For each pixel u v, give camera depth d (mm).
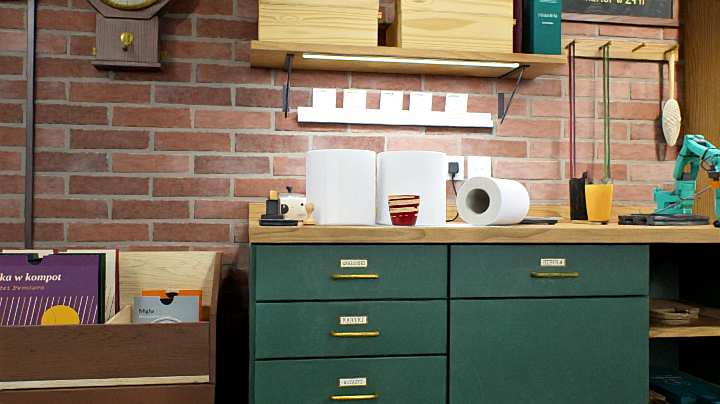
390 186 1792
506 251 1702
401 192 1774
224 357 2183
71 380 1692
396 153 1783
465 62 2078
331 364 1626
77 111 2113
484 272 1692
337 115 2244
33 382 1678
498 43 2090
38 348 1680
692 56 2415
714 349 2253
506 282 1701
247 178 2199
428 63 2128
